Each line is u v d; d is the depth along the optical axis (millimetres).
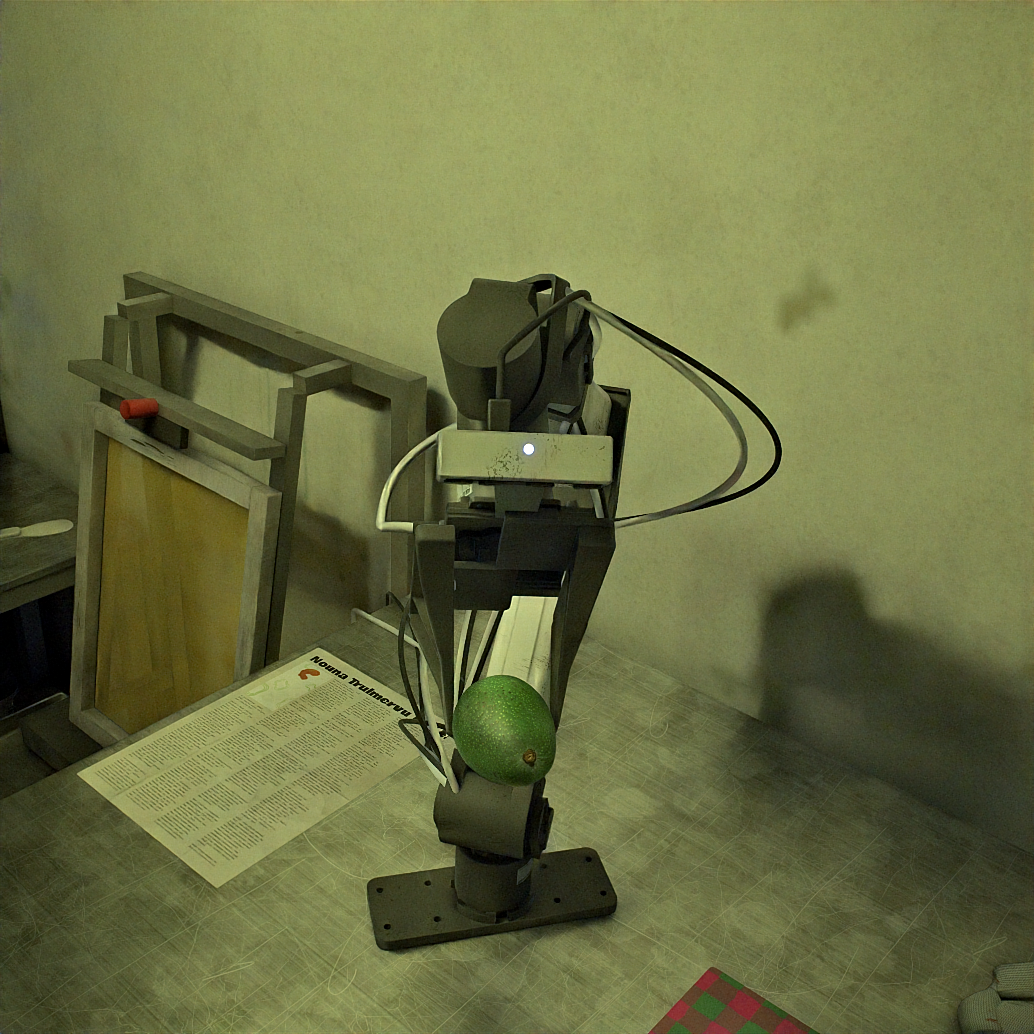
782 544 1169
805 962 922
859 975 913
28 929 911
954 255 965
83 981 870
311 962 898
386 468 1541
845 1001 890
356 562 1652
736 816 1072
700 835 1047
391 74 1314
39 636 2404
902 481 1061
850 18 959
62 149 1819
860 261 1021
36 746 1751
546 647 915
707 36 1048
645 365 1211
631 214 1163
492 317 651
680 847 1032
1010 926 966
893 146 970
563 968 905
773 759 1150
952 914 975
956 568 1053
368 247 1429
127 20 1604
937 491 1042
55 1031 829
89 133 1754
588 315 699
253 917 935
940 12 911
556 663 671
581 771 1119
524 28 1175
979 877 1016
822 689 1193
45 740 1723
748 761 1145
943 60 921
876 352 1038
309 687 1217
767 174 1053
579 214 1204
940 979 913
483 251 1308
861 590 1126
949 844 1052
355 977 887
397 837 1026
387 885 960
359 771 1102
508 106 1220
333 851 1006
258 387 1674
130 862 982
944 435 1021
